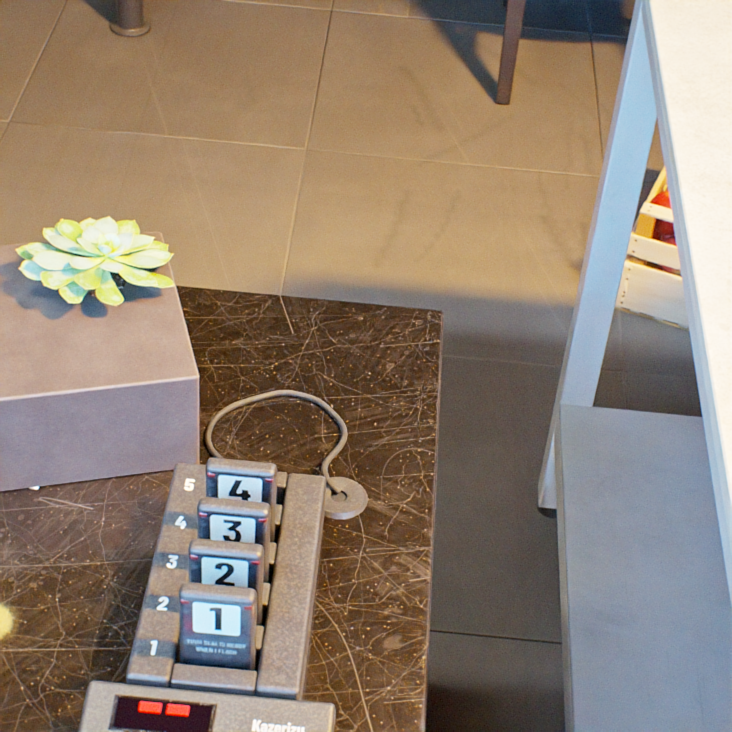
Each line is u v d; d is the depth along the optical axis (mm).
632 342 2622
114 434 1201
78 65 3216
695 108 1436
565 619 1864
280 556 1111
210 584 1000
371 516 1219
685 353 2609
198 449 1236
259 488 1091
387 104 3178
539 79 3303
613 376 2550
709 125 1414
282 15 3448
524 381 2525
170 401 1193
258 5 3477
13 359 1184
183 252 2735
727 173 1352
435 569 2191
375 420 1306
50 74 3180
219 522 1059
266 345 1373
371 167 2991
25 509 1199
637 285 2640
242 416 1299
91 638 1106
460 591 2162
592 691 1750
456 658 2071
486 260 2778
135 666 1026
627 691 1753
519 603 2153
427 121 3137
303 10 3473
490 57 3363
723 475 1065
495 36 3440
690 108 1436
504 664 2068
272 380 1337
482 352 2574
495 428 2431
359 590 1158
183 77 3207
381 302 2661
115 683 1022
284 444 1276
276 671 1031
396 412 1316
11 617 1116
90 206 2825
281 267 2721
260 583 1040
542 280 2743
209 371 1341
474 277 2736
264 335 1384
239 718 1011
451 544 2231
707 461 2061
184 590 993
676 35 1547
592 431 2091
